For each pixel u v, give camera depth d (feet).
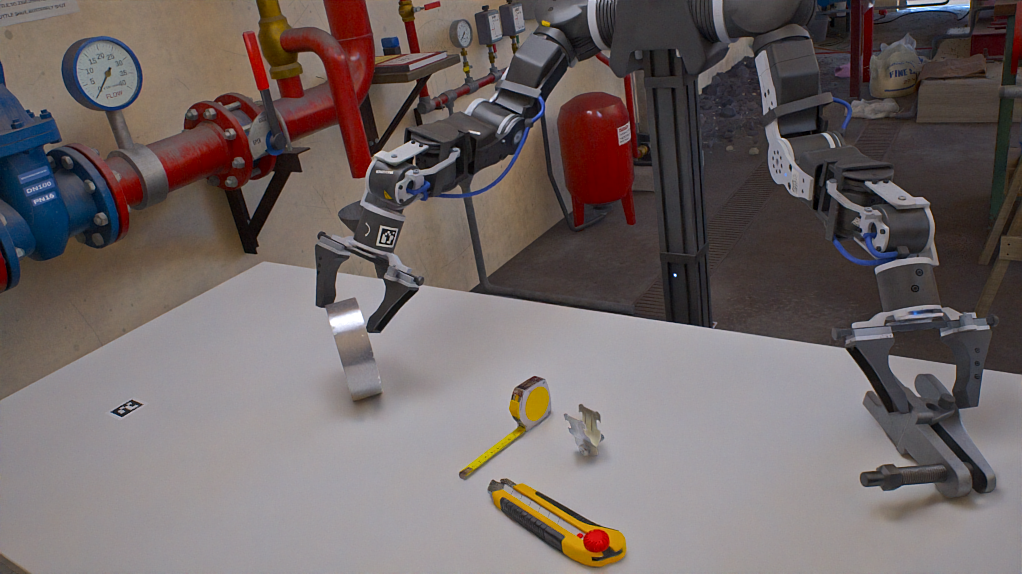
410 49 8.517
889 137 13.522
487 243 10.691
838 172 2.908
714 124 15.965
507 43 10.628
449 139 3.421
